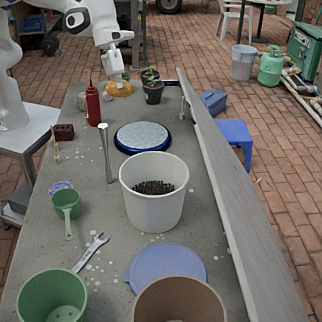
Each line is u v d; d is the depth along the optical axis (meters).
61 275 0.647
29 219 0.910
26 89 3.422
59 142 1.226
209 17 6.301
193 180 1.067
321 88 3.281
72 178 1.061
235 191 1.224
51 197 0.978
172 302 0.539
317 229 1.915
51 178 1.058
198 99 1.727
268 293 0.842
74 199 0.950
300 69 3.572
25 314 0.581
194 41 4.877
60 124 1.237
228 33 5.337
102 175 1.077
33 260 0.798
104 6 0.903
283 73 3.797
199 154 1.183
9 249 1.742
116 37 0.917
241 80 3.682
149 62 4.080
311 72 3.683
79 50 4.467
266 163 2.441
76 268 0.777
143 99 1.523
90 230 0.888
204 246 0.854
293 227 1.930
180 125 1.341
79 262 0.792
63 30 5.345
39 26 4.270
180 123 1.354
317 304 1.509
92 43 4.738
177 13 6.502
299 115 3.074
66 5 1.039
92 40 4.857
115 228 0.897
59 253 0.820
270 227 1.820
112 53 0.898
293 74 3.948
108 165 0.999
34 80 3.617
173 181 0.950
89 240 0.859
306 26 3.810
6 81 1.294
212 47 4.665
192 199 0.996
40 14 4.541
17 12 4.259
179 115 1.408
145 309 0.501
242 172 1.899
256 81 3.701
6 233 1.832
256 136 2.742
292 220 1.979
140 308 0.482
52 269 0.638
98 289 0.742
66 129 1.210
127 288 0.748
